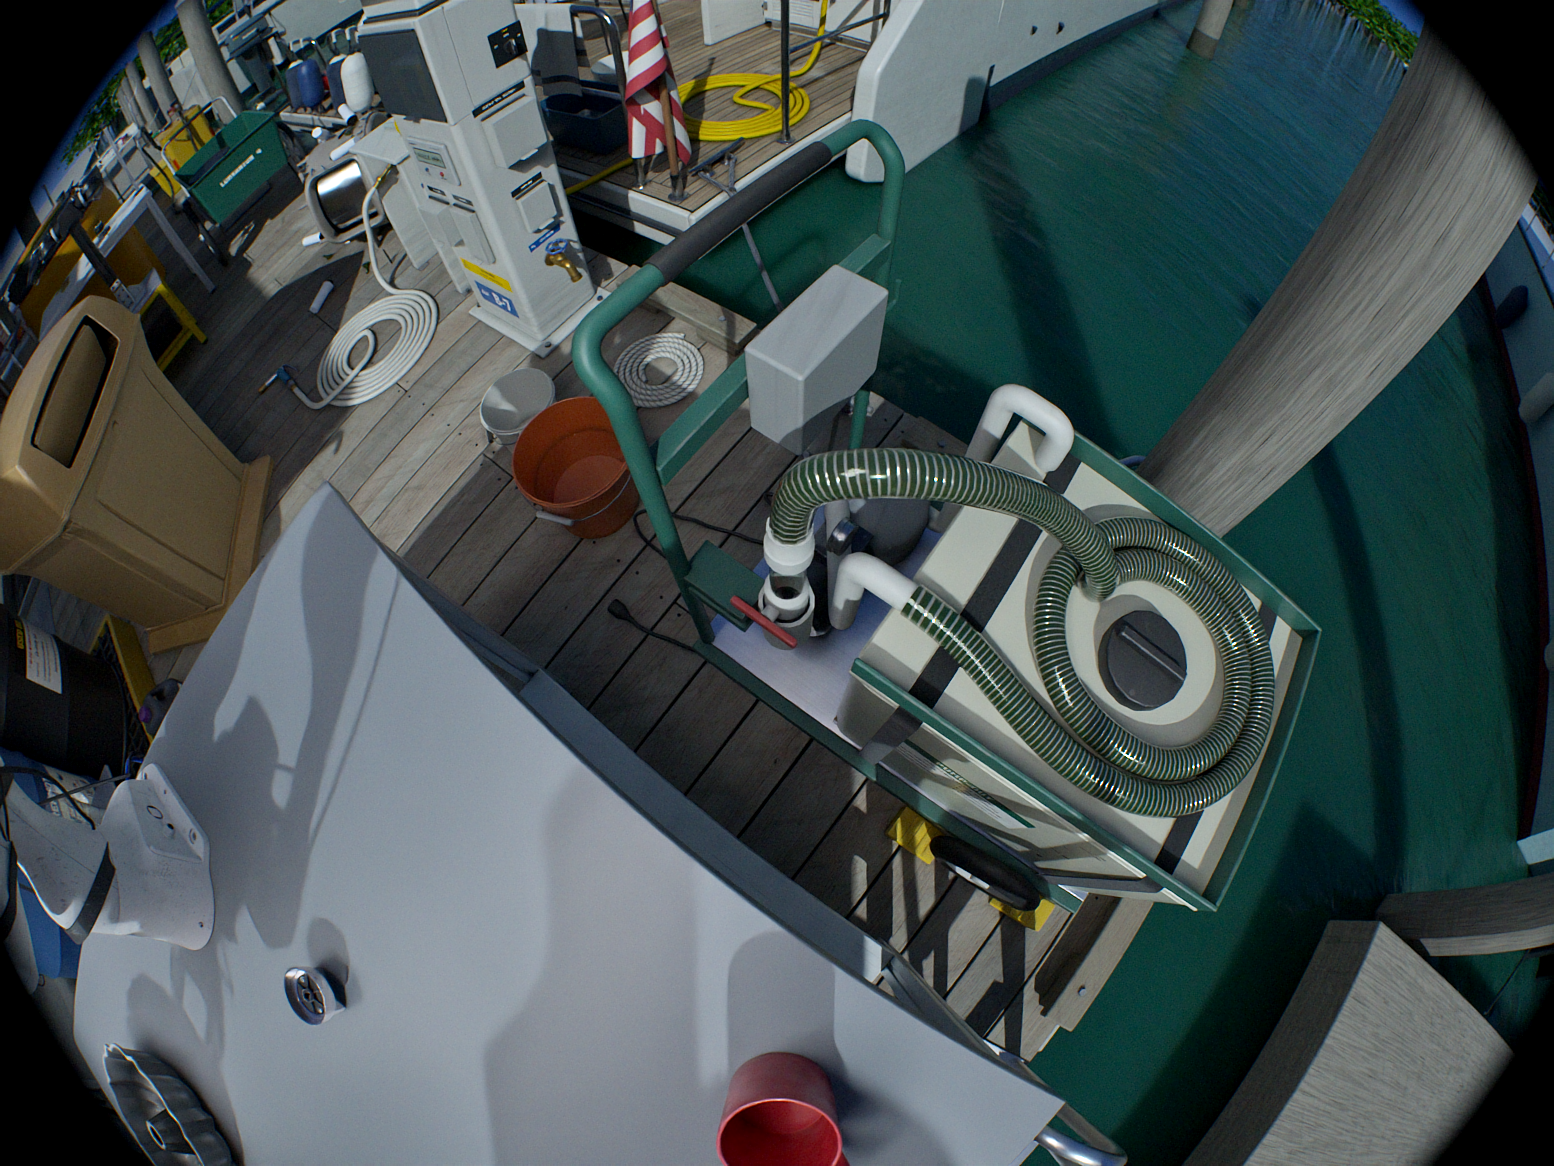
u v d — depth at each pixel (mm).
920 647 856
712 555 979
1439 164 360
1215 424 1152
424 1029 406
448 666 518
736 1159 321
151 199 1344
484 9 815
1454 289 495
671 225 2061
